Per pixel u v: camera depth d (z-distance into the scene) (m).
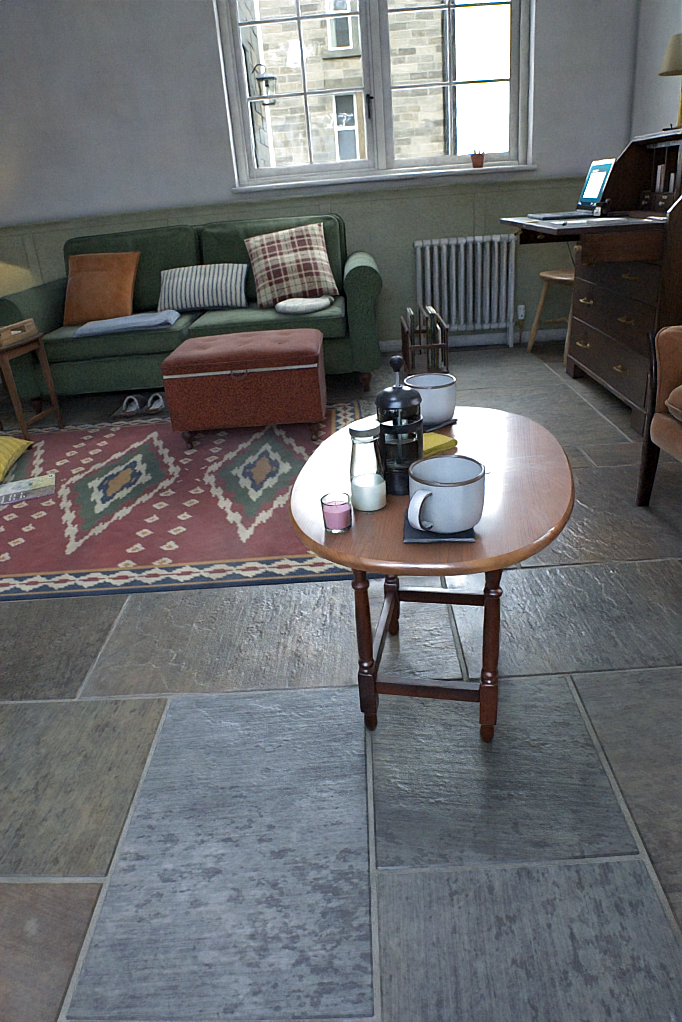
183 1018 0.796
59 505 2.281
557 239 2.994
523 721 1.216
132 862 1.006
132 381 3.218
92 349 3.142
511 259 3.700
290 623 1.557
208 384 2.536
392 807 1.067
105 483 2.432
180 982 0.836
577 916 0.876
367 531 0.924
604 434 2.513
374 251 3.792
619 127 3.491
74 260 3.433
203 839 1.037
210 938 0.888
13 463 2.651
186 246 3.484
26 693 1.392
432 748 1.175
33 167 3.602
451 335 4.008
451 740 1.189
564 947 0.840
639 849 0.961
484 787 1.088
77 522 2.143
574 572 1.659
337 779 1.129
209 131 3.524
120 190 3.659
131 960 0.866
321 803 1.085
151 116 3.490
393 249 3.786
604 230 2.153
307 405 2.571
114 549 1.952
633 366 2.492
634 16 3.251
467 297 3.856
